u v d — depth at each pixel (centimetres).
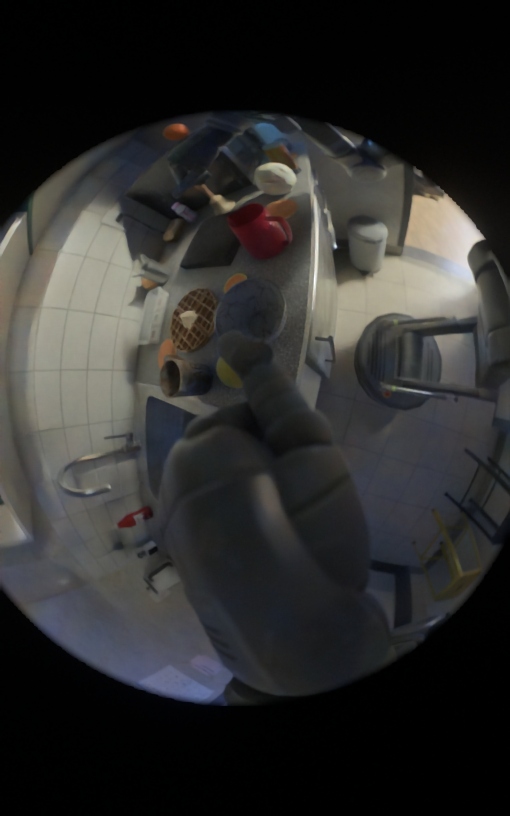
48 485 33.0
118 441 59.3
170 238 40.4
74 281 28.1
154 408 59.6
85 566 40.4
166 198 26.2
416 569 48.1
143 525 76.1
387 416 82.0
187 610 48.7
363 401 90.6
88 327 39.0
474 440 38.5
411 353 47.7
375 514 84.9
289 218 22.1
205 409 39.2
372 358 66.6
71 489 27.6
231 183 21.9
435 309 49.9
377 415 85.9
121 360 53.4
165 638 26.3
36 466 29.3
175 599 54.2
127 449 55.9
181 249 41.7
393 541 72.5
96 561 47.2
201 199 29.2
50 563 23.5
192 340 38.1
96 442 50.8
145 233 38.5
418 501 65.5
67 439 40.4
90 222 19.5
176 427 70.2
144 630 26.9
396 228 33.9
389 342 60.2
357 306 83.9
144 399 56.5
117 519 61.1
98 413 50.1
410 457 72.5
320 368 56.0
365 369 69.5
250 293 26.7
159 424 63.0
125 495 64.9
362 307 82.1
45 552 23.7
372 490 87.8
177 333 41.6
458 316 38.0
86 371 43.0
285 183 15.6
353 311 86.2
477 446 35.9
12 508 10.3
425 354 49.1
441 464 57.0
